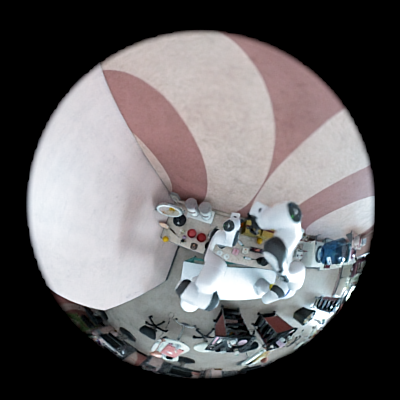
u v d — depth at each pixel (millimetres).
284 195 494
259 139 296
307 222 612
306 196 405
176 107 271
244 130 289
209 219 1023
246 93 168
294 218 240
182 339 934
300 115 138
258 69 79
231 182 590
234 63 86
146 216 777
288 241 256
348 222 260
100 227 387
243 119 253
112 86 131
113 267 476
